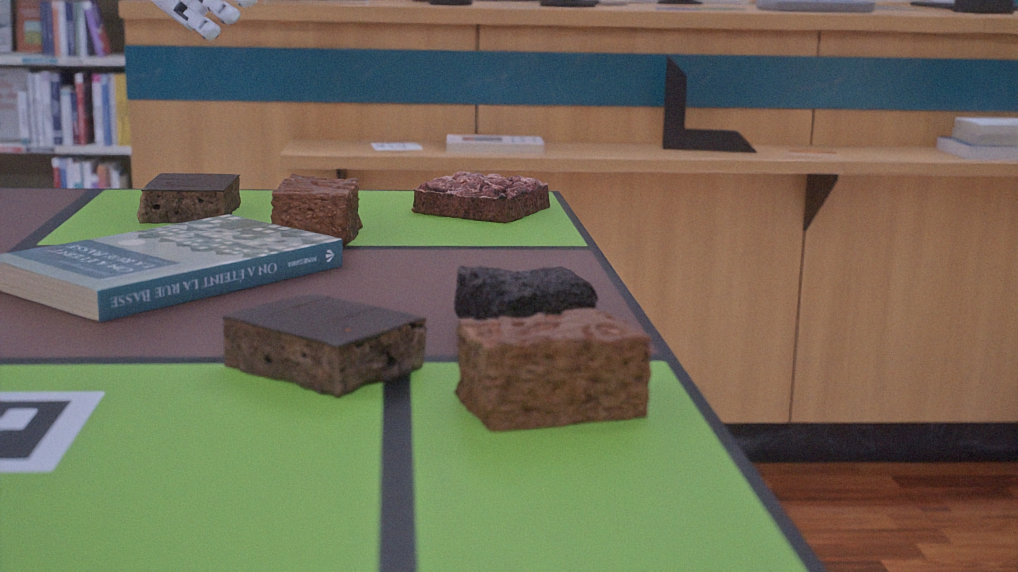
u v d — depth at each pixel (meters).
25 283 0.723
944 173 2.355
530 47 2.451
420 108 2.465
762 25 2.439
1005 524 2.442
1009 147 2.381
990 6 2.644
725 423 2.691
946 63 2.503
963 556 2.305
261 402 0.568
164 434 0.527
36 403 0.560
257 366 0.602
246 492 0.472
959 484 2.627
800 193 2.553
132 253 0.763
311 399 0.573
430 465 0.501
